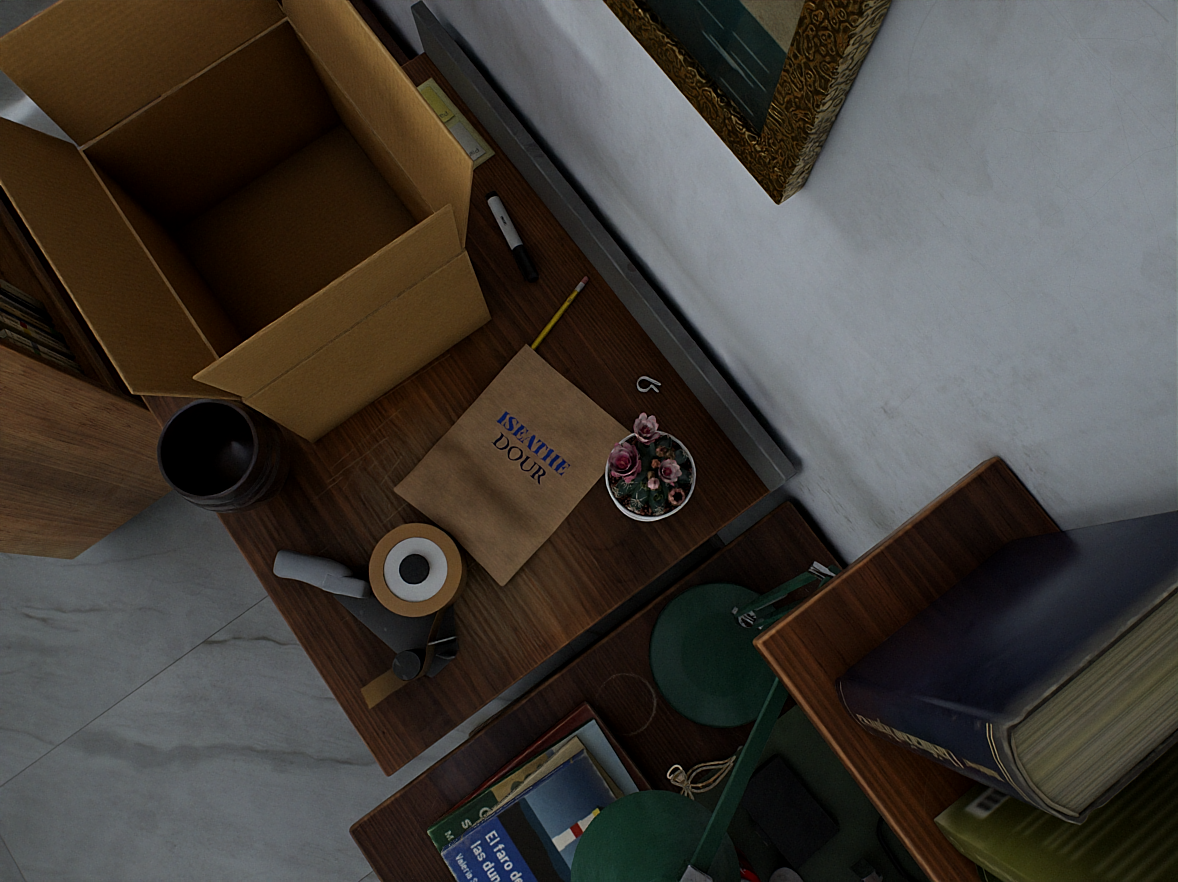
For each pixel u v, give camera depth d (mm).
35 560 1820
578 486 1042
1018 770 318
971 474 584
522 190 1124
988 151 415
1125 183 357
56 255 749
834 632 562
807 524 1057
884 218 529
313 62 984
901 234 523
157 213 1065
